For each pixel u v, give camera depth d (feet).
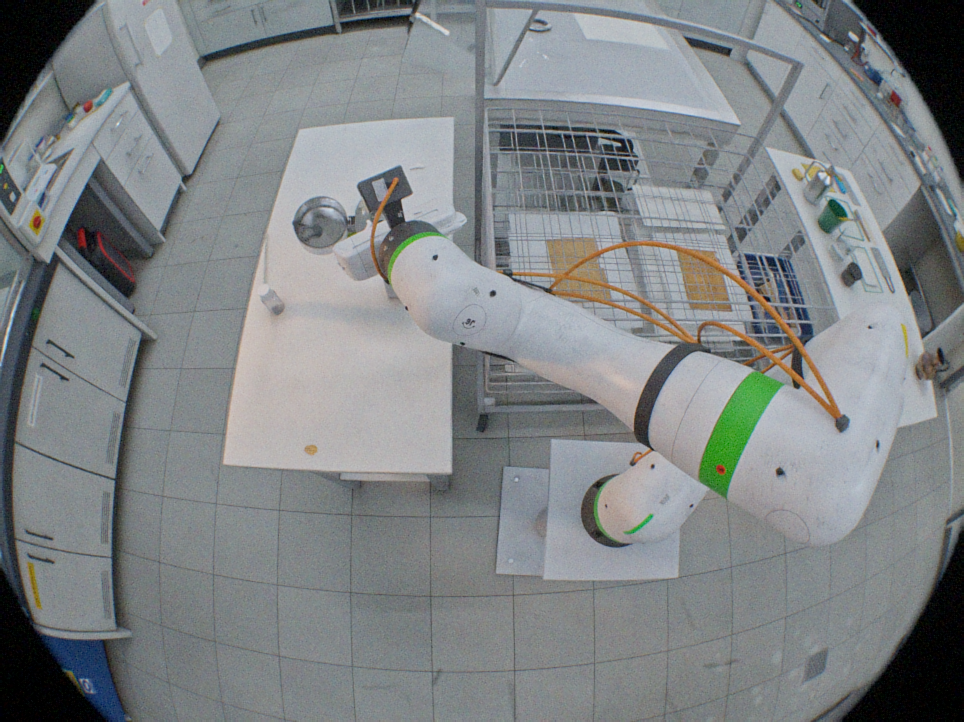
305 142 3.890
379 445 2.794
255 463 2.731
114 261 5.888
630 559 2.737
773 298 5.237
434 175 3.669
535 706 4.320
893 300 3.279
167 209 6.833
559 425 5.714
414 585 4.943
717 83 8.987
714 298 3.580
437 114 8.047
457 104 8.177
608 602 4.835
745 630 4.546
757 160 7.838
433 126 3.933
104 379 4.926
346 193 3.603
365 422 2.851
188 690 4.115
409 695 4.380
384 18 9.938
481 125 3.914
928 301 6.197
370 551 5.094
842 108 6.154
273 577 4.915
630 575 2.694
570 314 1.752
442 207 2.240
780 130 8.398
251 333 3.097
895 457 5.334
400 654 4.597
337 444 2.793
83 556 3.885
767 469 1.021
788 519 0.974
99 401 4.789
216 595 4.762
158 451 5.493
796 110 7.861
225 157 7.772
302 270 3.302
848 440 0.898
